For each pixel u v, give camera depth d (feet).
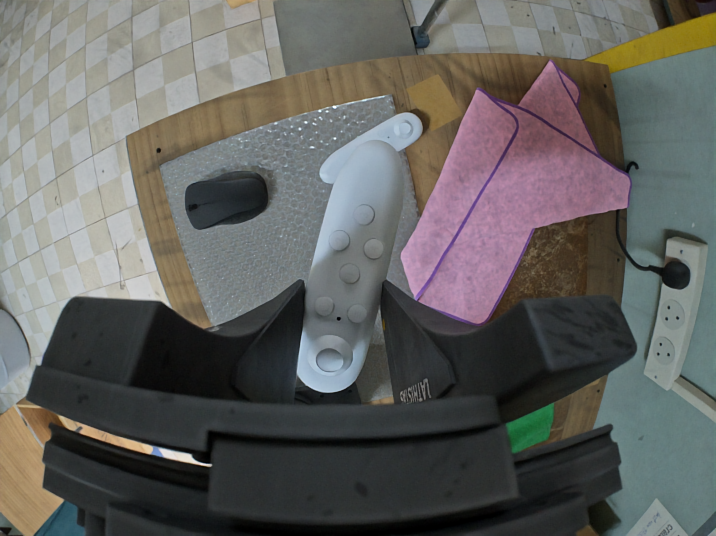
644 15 3.002
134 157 0.994
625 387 1.413
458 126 1.089
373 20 2.840
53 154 2.974
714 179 0.673
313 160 1.084
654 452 1.081
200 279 1.164
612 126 1.123
